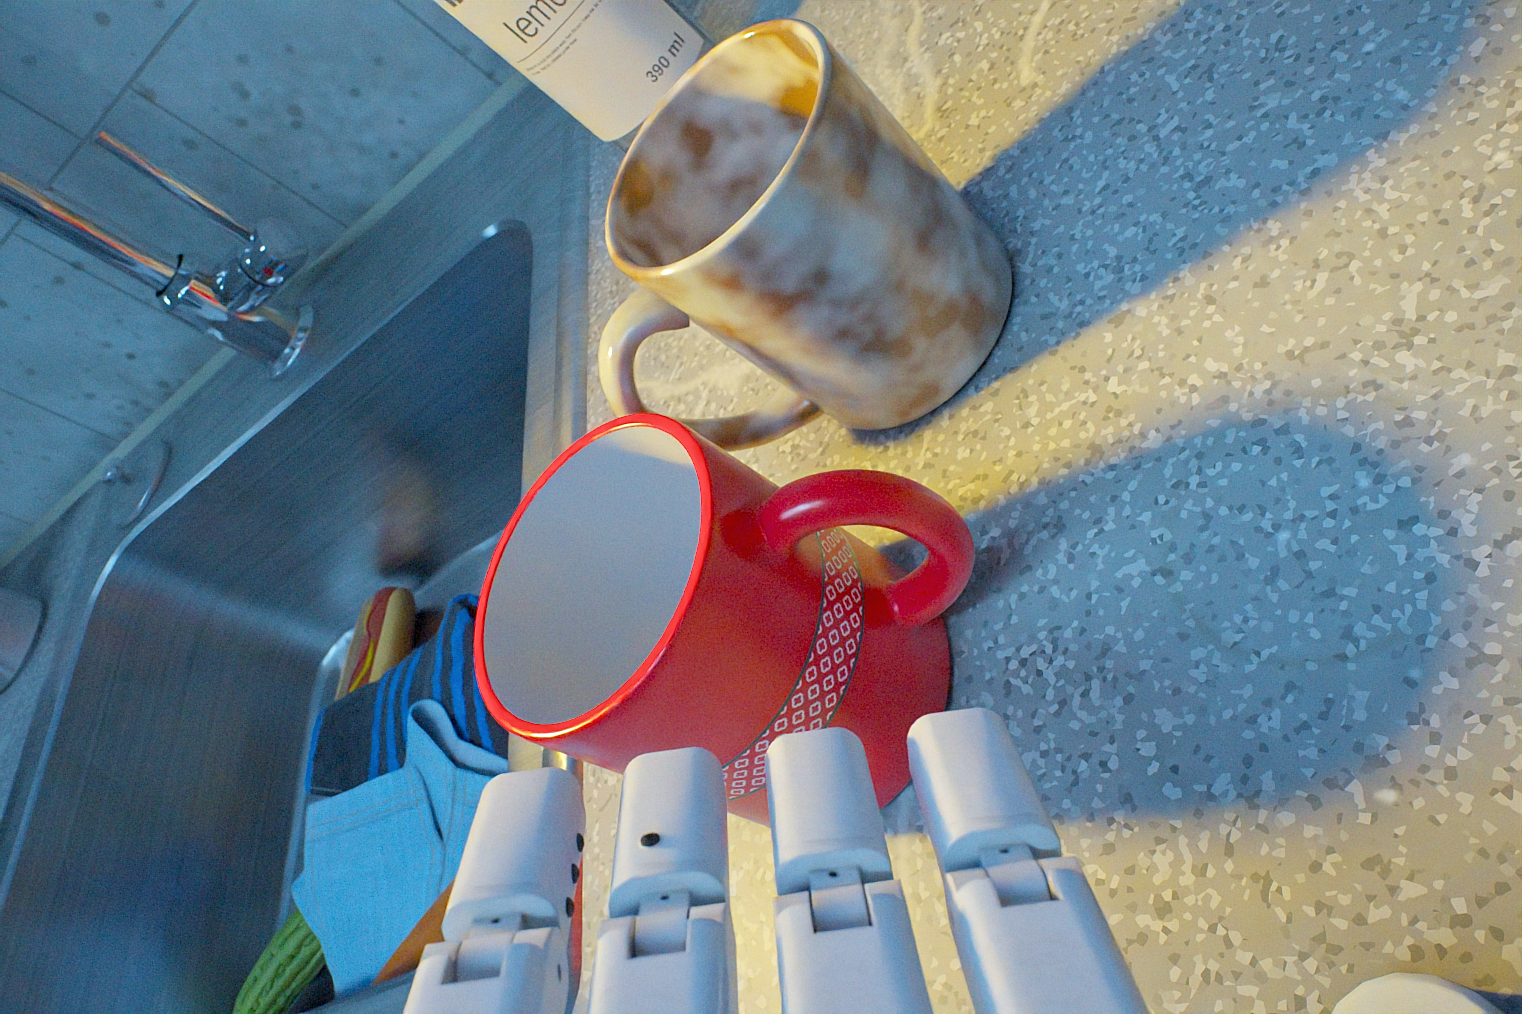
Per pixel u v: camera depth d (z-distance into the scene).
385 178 0.719
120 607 0.814
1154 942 0.244
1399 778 0.226
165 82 0.656
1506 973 0.203
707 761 0.160
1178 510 0.281
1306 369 0.274
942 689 0.298
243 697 0.852
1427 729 0.226
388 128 0.691
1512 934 0.205
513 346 0.679
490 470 0.763
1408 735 0.228
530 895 0.137
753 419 0.357
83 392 0.849
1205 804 0.248
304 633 0.890
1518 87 0.268
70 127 0.674
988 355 0.343
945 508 0.259
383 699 0.747
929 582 0.279
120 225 0.663
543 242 0.563
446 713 0.667
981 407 0.336
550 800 0.155
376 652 0.801
